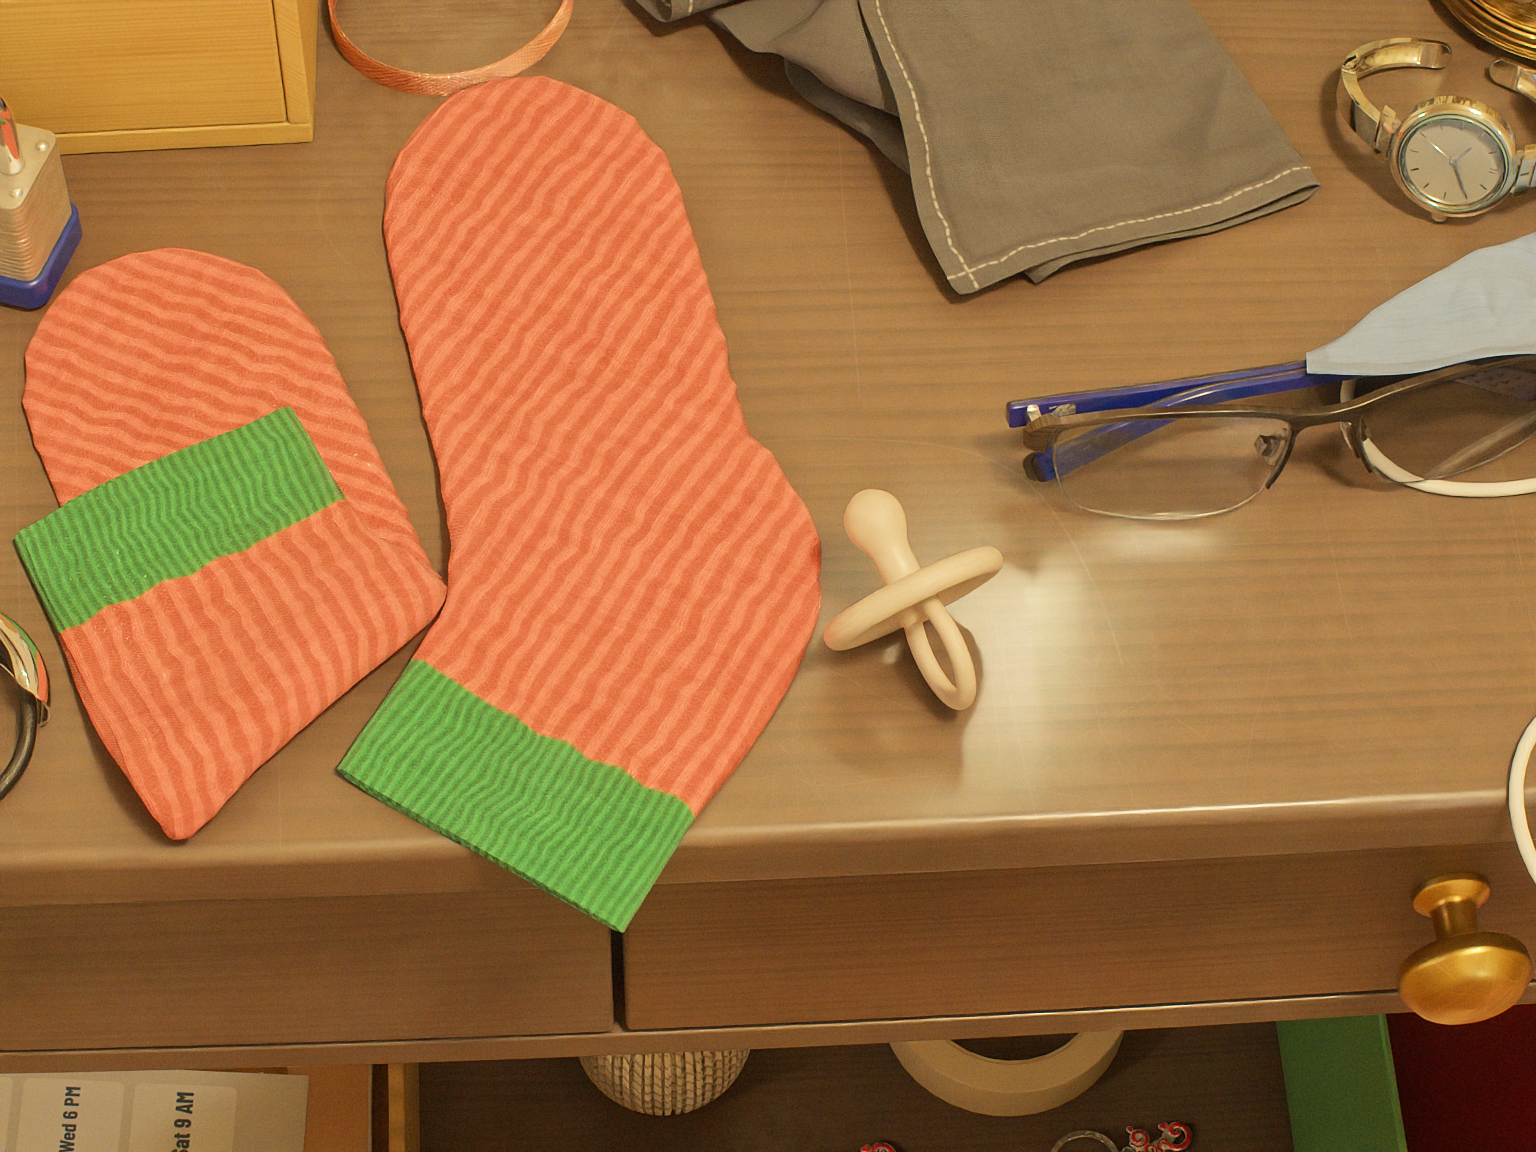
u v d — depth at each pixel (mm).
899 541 751
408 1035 855
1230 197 843
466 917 804
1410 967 806
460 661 756
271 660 744
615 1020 865
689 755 748
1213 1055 1407
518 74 865
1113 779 752
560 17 868
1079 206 838
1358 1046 1253
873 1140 1382
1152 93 863
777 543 780
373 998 837
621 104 862
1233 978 857
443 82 857
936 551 785
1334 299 830
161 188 843
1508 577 784
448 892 793
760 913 811
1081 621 775
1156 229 833
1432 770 754
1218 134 854
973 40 852
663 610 770
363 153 851
